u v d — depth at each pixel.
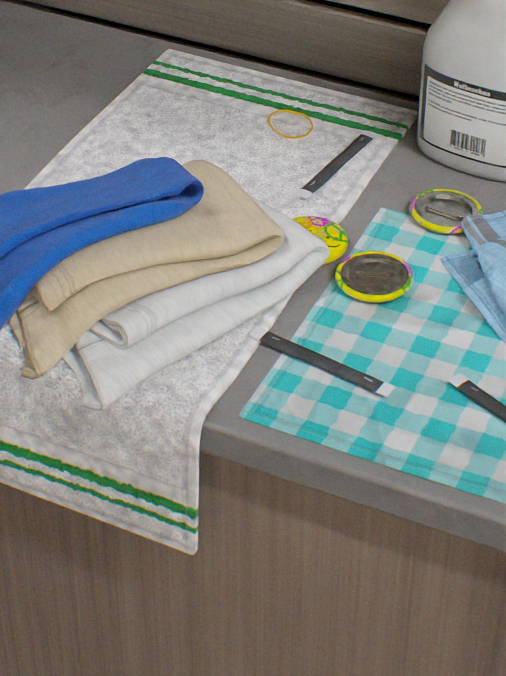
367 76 1.451
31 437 1.127
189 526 1.104
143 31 1.554
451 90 1.259
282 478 1.051
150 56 1.446
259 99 1.379
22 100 1.384
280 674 1.186
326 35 1.448
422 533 1.038
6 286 1.110
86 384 1.080
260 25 1.474
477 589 1.044
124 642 1.253
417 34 1.405
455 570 1.043
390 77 1.441
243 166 1.295
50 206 1.200
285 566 1.116
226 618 1.178
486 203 1.261
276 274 1.148
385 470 1.020
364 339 1.125
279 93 1.387
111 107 1.368
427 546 1.043
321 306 1.155
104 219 1.141
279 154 1.310
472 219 1.217
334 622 1.126
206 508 1.120
